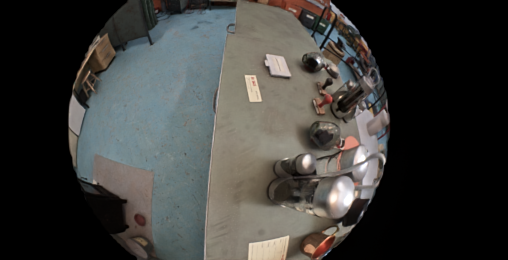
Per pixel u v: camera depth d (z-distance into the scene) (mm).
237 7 716
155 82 1531
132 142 1217
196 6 2475
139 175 1095
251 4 786
